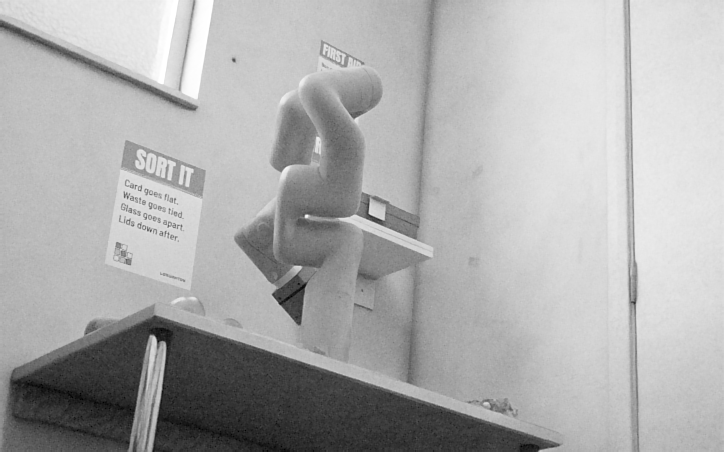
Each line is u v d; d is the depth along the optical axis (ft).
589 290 8.159
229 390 7.046
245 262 8.747
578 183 8.607
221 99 9.049
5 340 7.370
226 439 8.084
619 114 8.443
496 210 9.258
